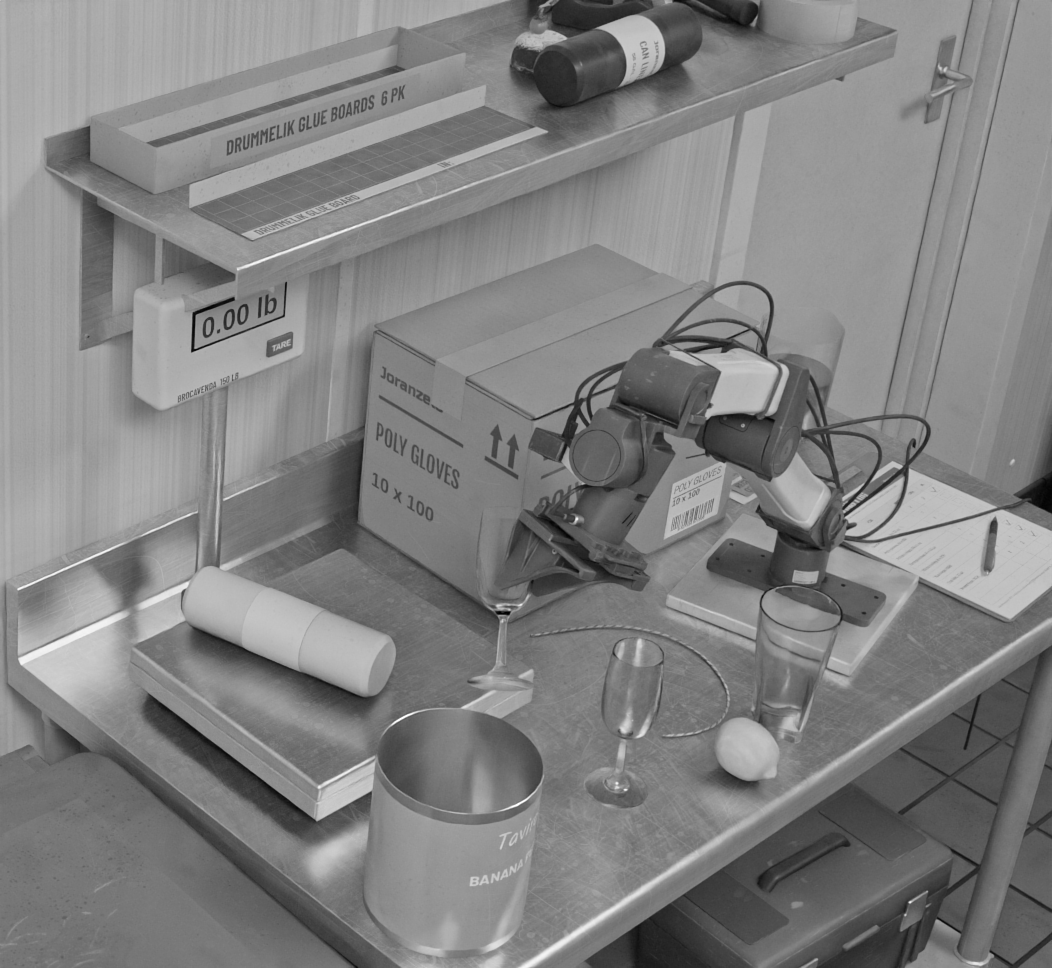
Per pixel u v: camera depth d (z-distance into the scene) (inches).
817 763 91.98
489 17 102.94
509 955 82.10
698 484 105.36
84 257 92.63
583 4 102.85
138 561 99.91
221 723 90.41
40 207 90.11
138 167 87.04
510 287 105.49
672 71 99.03
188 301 88.85
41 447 95.87
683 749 92.71
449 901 80.49
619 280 106.29
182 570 102.23
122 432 98.78
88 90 89.17
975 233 150.39
